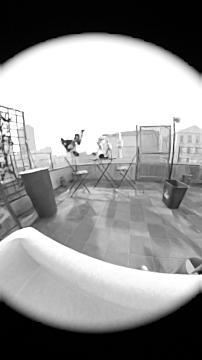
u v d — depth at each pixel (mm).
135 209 1107
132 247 600
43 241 113
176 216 824
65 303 81
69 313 67
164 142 1709
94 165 2748
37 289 95
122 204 1267
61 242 696
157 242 590
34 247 103
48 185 995
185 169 1761
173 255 444
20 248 112
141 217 938
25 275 106
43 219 1020
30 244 107
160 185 1831
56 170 2267
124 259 514
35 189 868
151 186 1832
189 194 1232
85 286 63
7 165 1037
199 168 1582
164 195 1114
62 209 1250
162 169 1939
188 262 255
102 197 1553
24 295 79
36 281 109
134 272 71
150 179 2239
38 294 87
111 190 1831
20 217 1035
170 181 1127
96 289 59
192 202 995
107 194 1657
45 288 100
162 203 1138
